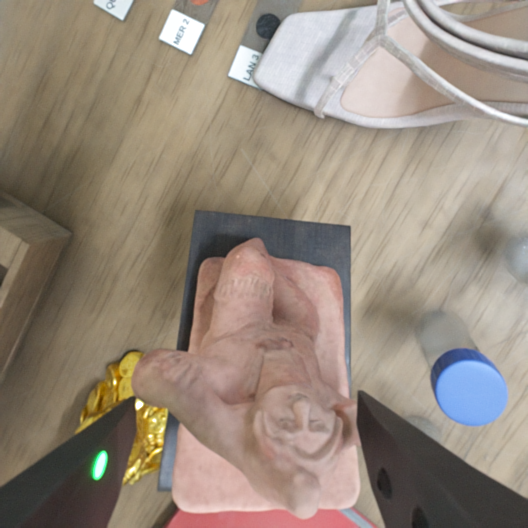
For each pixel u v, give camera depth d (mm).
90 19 271
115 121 272
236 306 129
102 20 270
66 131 278
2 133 286
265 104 255
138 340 276
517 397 238
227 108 259
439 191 240
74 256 281
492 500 68
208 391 99
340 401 123
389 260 247
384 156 244
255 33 253
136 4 265
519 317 236
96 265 279
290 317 147
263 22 251
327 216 251
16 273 244
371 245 248
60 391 288
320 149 250
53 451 82
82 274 281
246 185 259
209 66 259
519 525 63
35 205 285
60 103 278
